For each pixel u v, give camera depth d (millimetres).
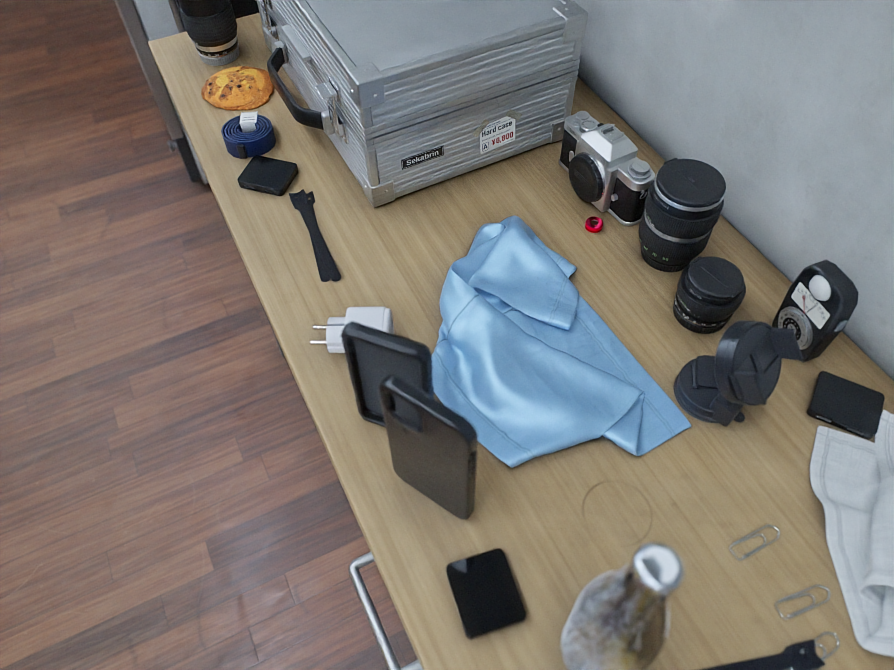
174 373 1683
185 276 1864
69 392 1655
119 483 1518
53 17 2624
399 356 591
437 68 758
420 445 561
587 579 599
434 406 508
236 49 1050
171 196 2046
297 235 841
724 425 674
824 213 720
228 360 1704
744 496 641
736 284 709
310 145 938
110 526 1461
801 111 699
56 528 1460
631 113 950
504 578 589
